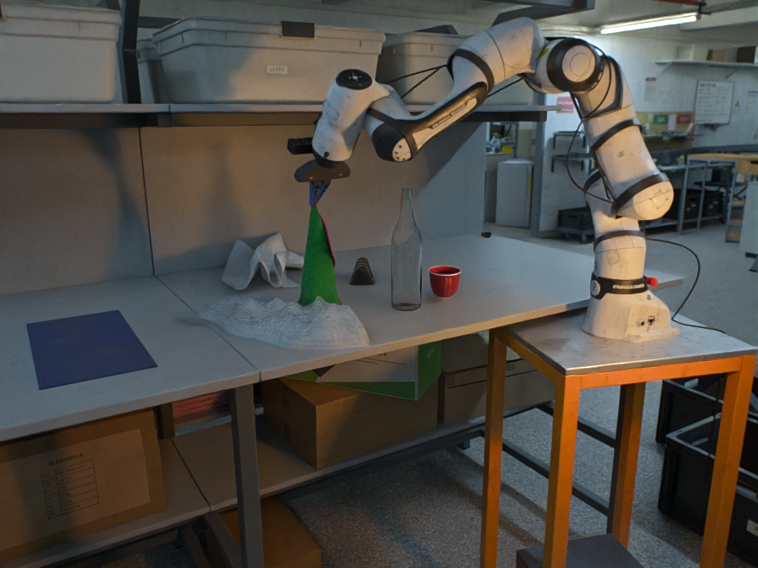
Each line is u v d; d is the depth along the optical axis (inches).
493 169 345.19
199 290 68.25
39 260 68.56
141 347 50.96
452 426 83.74
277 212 81.82
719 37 341.47
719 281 220.91
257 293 66.87
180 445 79.50
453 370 82.69
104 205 70.77
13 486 57.51
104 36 54.11
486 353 87.22
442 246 90.33
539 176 294.46
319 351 50.06
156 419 86.46
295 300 64.16
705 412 103.02
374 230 90.18
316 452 73.11
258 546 54.28
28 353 50.20
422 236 94.87
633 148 52.89
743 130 372.35
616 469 81.77
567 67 48.67
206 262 78.34
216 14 203.75
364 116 49.93
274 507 81.14
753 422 93.35
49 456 58.70
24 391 43.15
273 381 81.04
